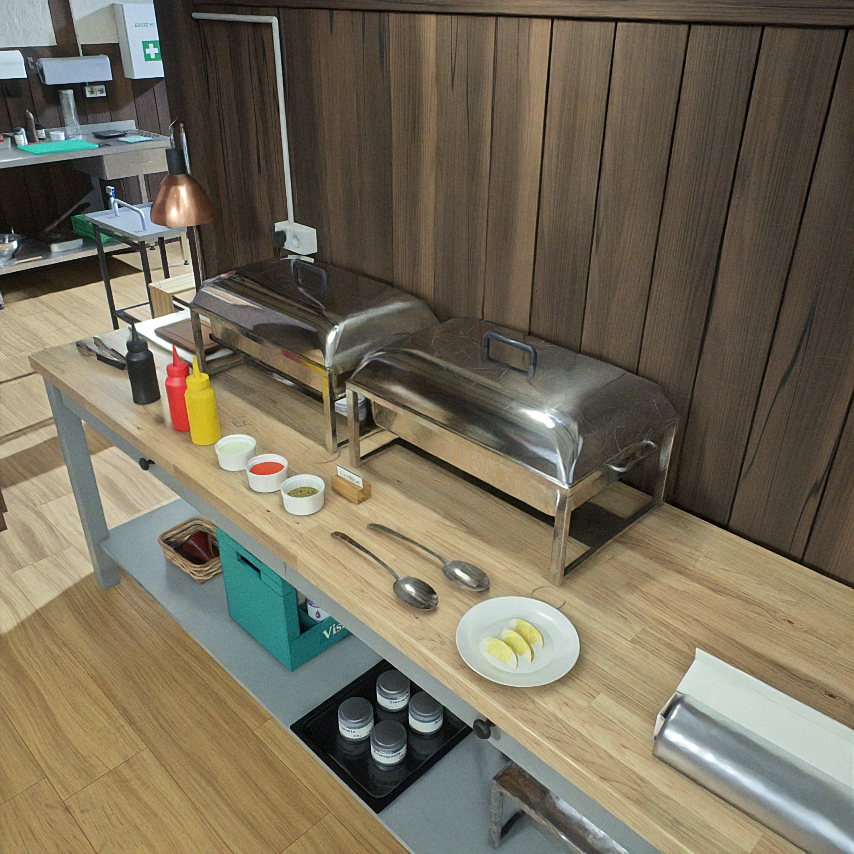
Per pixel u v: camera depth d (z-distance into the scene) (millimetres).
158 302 3704
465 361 1521
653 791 1051
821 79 1218
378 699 1980
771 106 1282
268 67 2169
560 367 1497
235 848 1870
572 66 1513
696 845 985
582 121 1538
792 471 1480
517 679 1198
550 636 1290
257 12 2120
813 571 1449
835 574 1491
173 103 2507
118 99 5563
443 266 1952
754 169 1336
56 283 5373
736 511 1597
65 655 2403
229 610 2248
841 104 1210
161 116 5822
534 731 1134
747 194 1359
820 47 1204
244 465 1734
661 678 1222
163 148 5297
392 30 1803
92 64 5232
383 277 2133
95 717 2201
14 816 1939
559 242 1678
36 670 2350
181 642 2453
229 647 2165
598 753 1102
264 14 2103
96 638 2466
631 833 1109
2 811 1951
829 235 1288
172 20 2349
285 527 1556
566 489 1302
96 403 2010
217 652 2149
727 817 1019
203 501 1806
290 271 1988
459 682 1222
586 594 1390
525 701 1181
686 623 1328
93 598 2626
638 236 1538
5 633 2483
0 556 2815
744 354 1466
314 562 1462
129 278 5474
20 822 1925
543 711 1165
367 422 1901
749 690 1109
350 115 2000
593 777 1069
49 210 5497
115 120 5599
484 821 1719
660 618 1338
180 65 2402
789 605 1368
